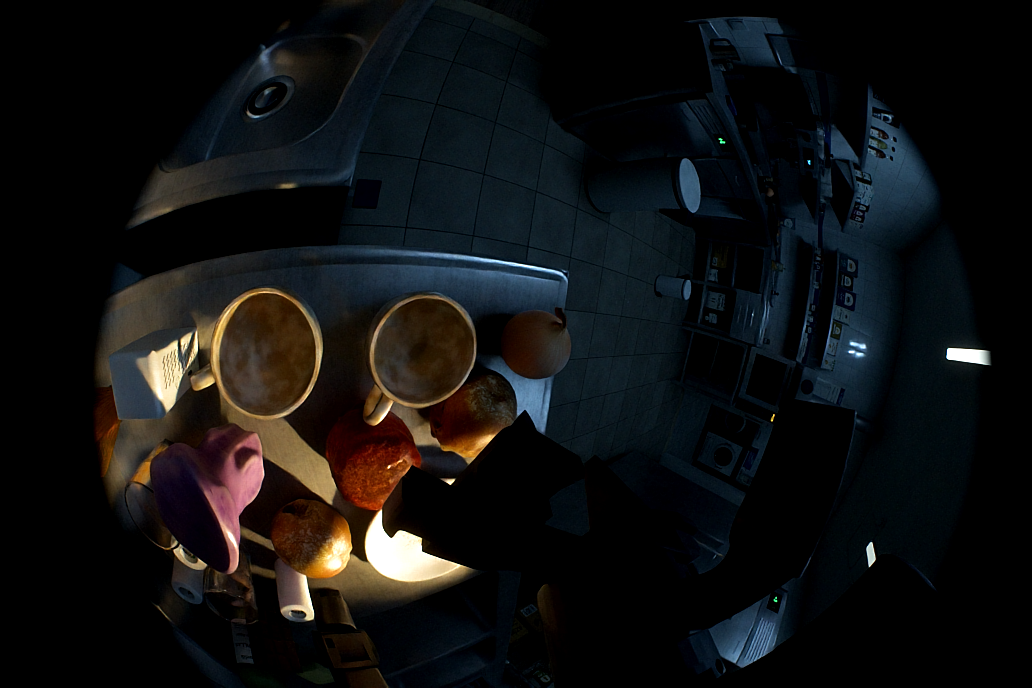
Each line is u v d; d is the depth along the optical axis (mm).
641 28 442
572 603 71
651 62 600
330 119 119
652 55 573
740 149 767
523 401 386
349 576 273
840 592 854
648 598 65
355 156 157
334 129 127
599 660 52
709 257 2403
